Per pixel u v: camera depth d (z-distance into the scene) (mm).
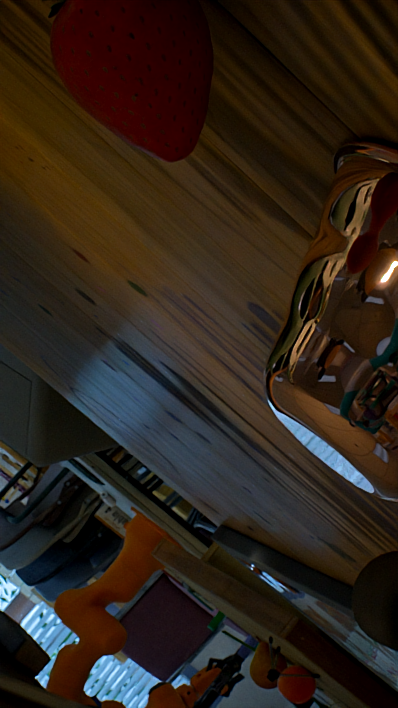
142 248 398
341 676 2429
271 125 248
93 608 4440
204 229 337
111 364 636
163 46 204
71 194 401
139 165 328
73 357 707
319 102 226
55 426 3485
